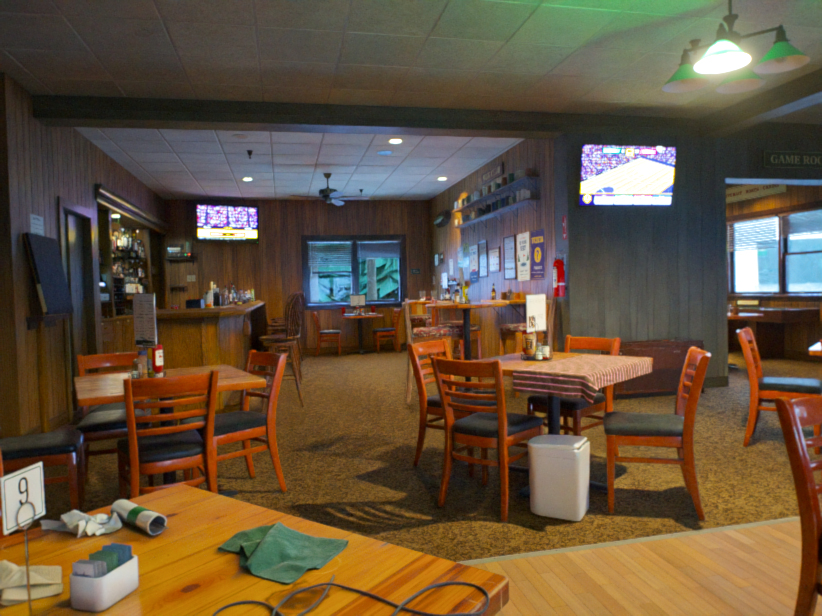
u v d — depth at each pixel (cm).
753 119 607.9
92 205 697.7
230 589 93.6
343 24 413.9
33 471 83.6
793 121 696.4
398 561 101.9
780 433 471.7
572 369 329.5
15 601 90.9
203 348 561.1
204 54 457.9
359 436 503.4
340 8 390.2
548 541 285.1
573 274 647.1
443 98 581.7
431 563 100.8
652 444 312.2
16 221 493.5
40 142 548.9
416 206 1237.3
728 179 693.0
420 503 341.2
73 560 105.3
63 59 457.9
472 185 959.3
